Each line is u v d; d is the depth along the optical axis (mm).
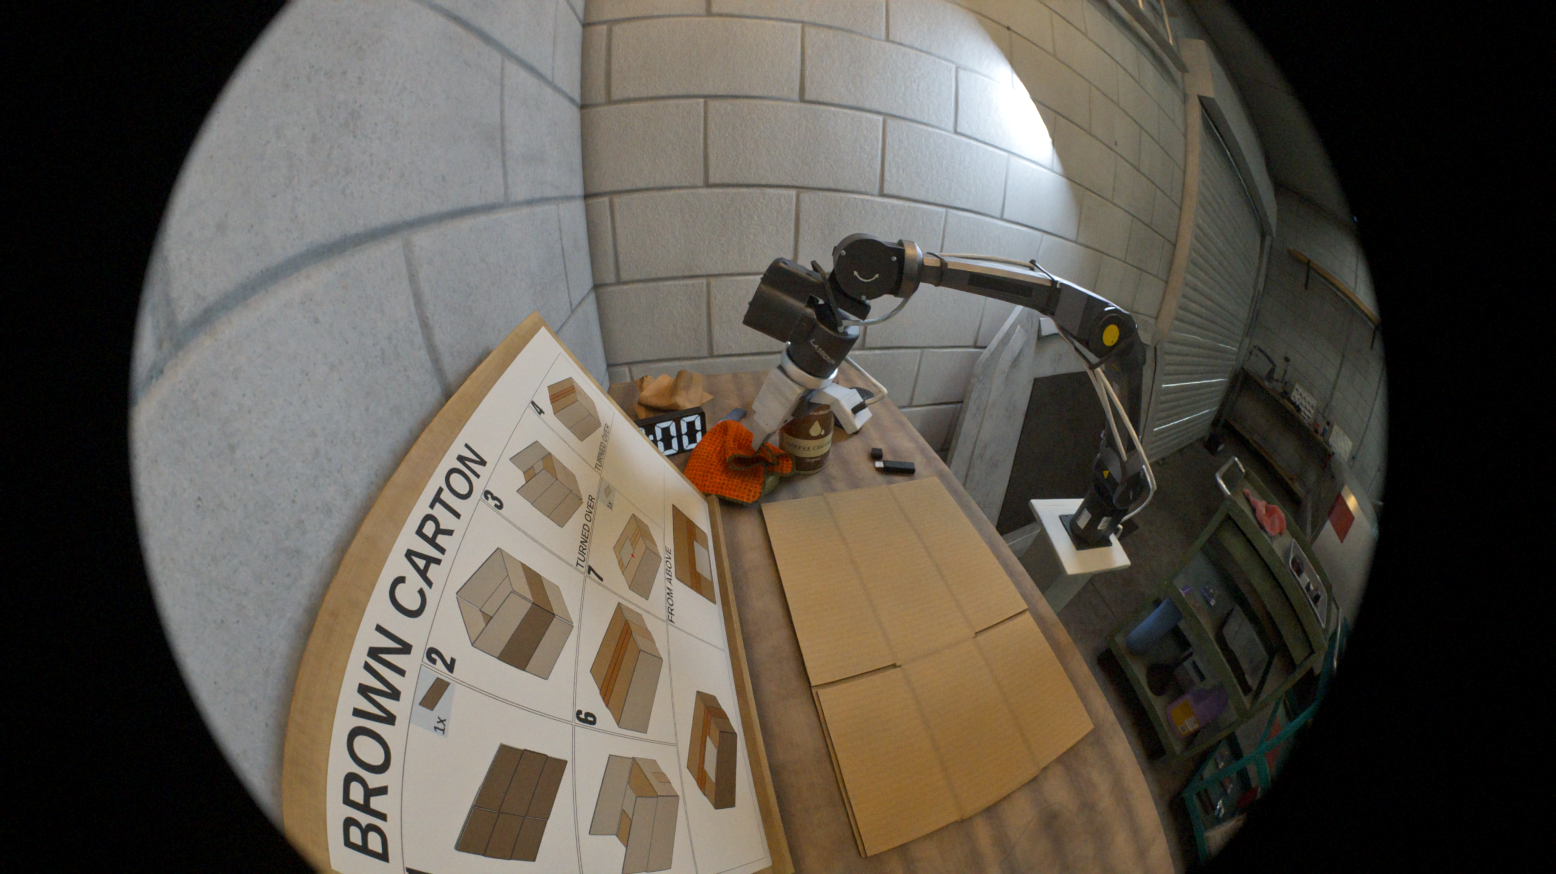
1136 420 330
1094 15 384
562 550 218
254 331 57
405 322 186
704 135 646
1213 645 403
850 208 784
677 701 224
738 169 698
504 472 204
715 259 802
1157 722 497
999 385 992
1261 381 1520
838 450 625
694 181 697
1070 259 941
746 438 548
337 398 122
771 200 749
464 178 234
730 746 234
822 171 726
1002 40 526
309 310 95
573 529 239
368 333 148
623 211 702
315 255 93
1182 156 682
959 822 174
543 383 290
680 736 201
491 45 197
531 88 321
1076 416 1179
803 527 478
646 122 604
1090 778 161
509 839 65
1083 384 1131
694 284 825
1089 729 206
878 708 282
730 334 910
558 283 532
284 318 77
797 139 678
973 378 975
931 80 611
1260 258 1071
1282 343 1236
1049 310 297
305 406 97
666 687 225
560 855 75
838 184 748
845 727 269
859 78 605
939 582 400
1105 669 860
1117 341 274
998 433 1080
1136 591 1104
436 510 143
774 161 700
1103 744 187
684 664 259
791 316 340
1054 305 292
